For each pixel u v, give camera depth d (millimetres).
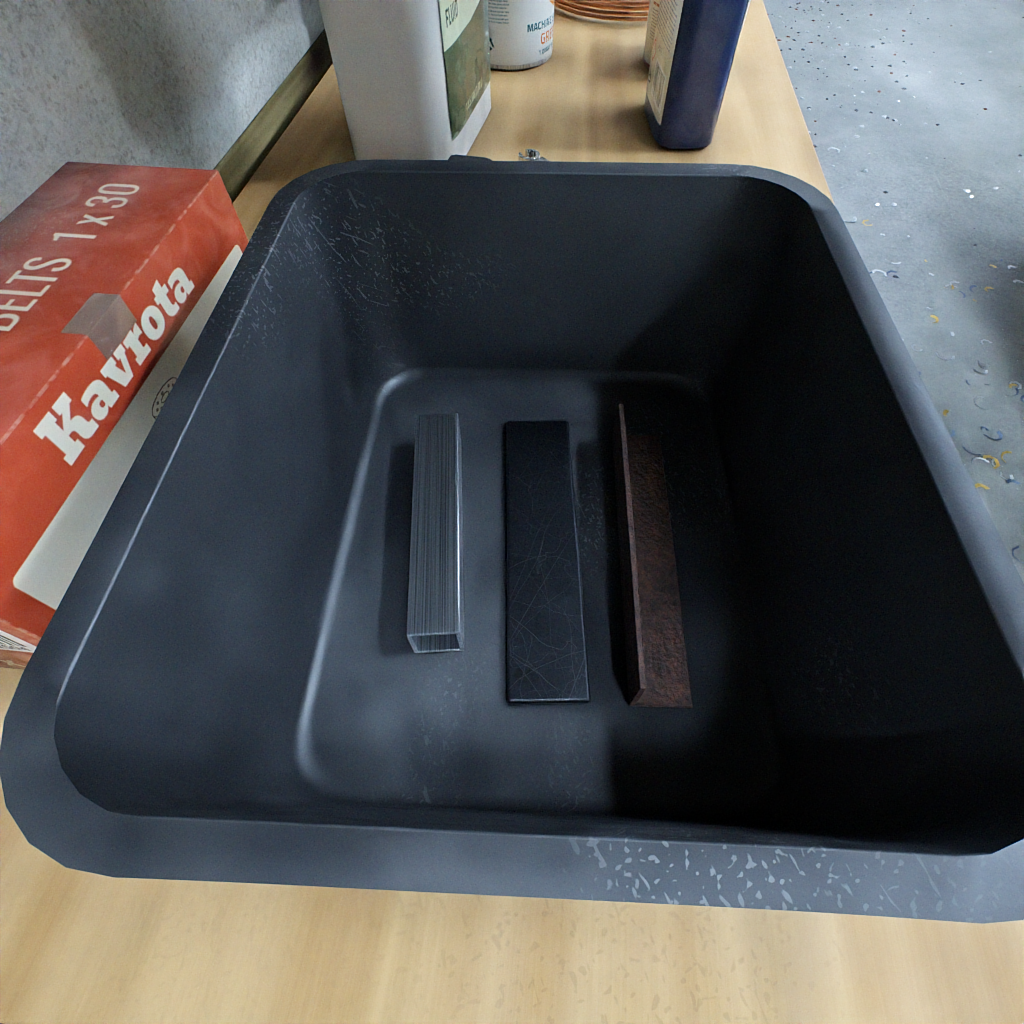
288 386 268
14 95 411
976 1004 212
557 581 299
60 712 147
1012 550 518
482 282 340
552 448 348
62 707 148
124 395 265
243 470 231
